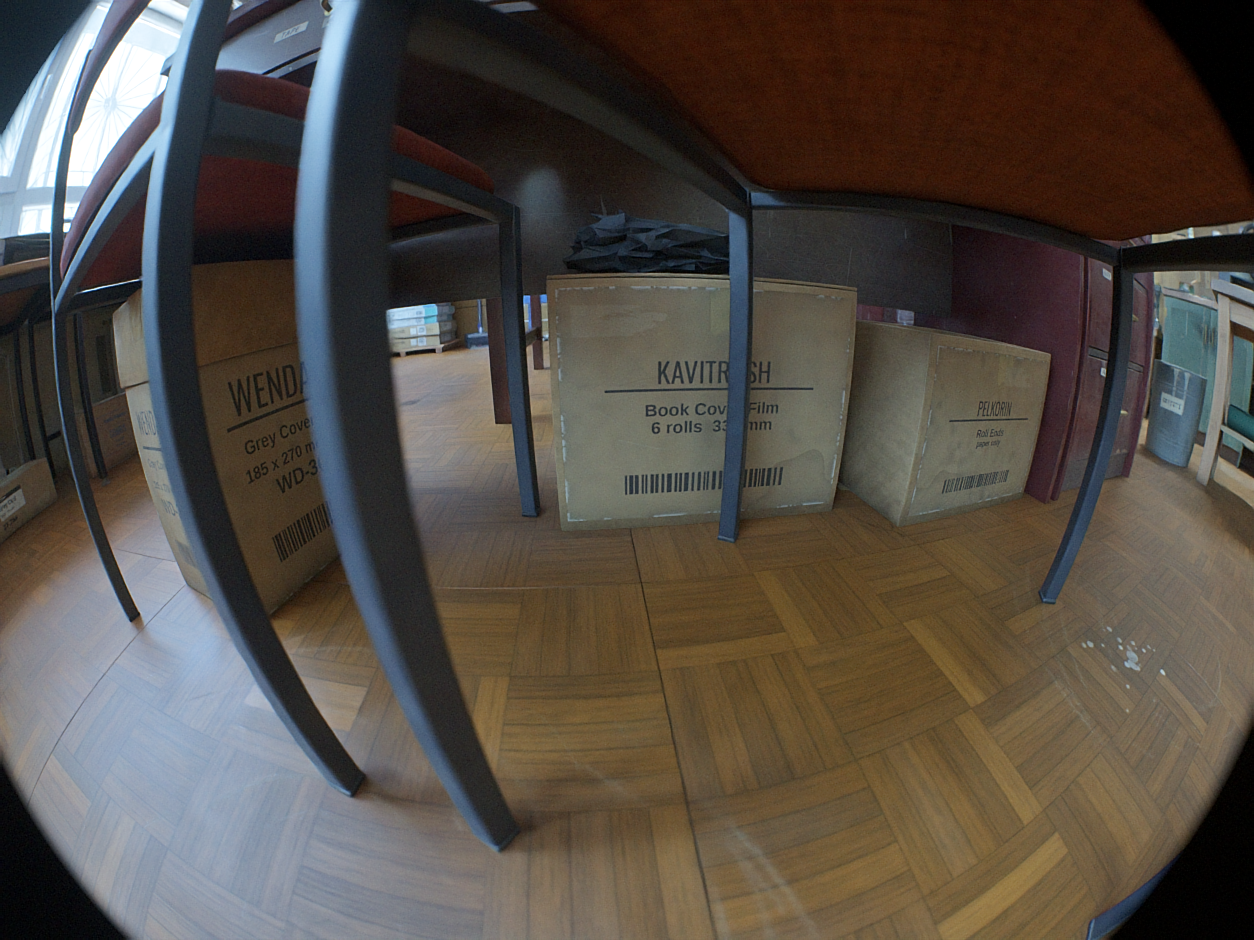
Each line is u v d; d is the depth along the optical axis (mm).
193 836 95
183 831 92
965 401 465
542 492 665
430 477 725
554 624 384
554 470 750
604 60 391
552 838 187
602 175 623
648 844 183
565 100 151
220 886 72
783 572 449
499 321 956
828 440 539
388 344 103
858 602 385
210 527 130
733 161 298
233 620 138
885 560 449
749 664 327
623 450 520
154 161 73
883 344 527
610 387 493
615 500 542
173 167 78
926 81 109
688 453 528
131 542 412
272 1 176
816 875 145
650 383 495
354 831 163
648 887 155
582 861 172
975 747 193
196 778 142
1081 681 193
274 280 332
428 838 174
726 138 238
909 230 676
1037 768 146
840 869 144
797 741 246
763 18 99
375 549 107
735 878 155
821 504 572
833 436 537
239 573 145
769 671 316
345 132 73
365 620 122
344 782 185
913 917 92
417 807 194
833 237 679
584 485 532
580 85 141
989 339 608
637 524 556
